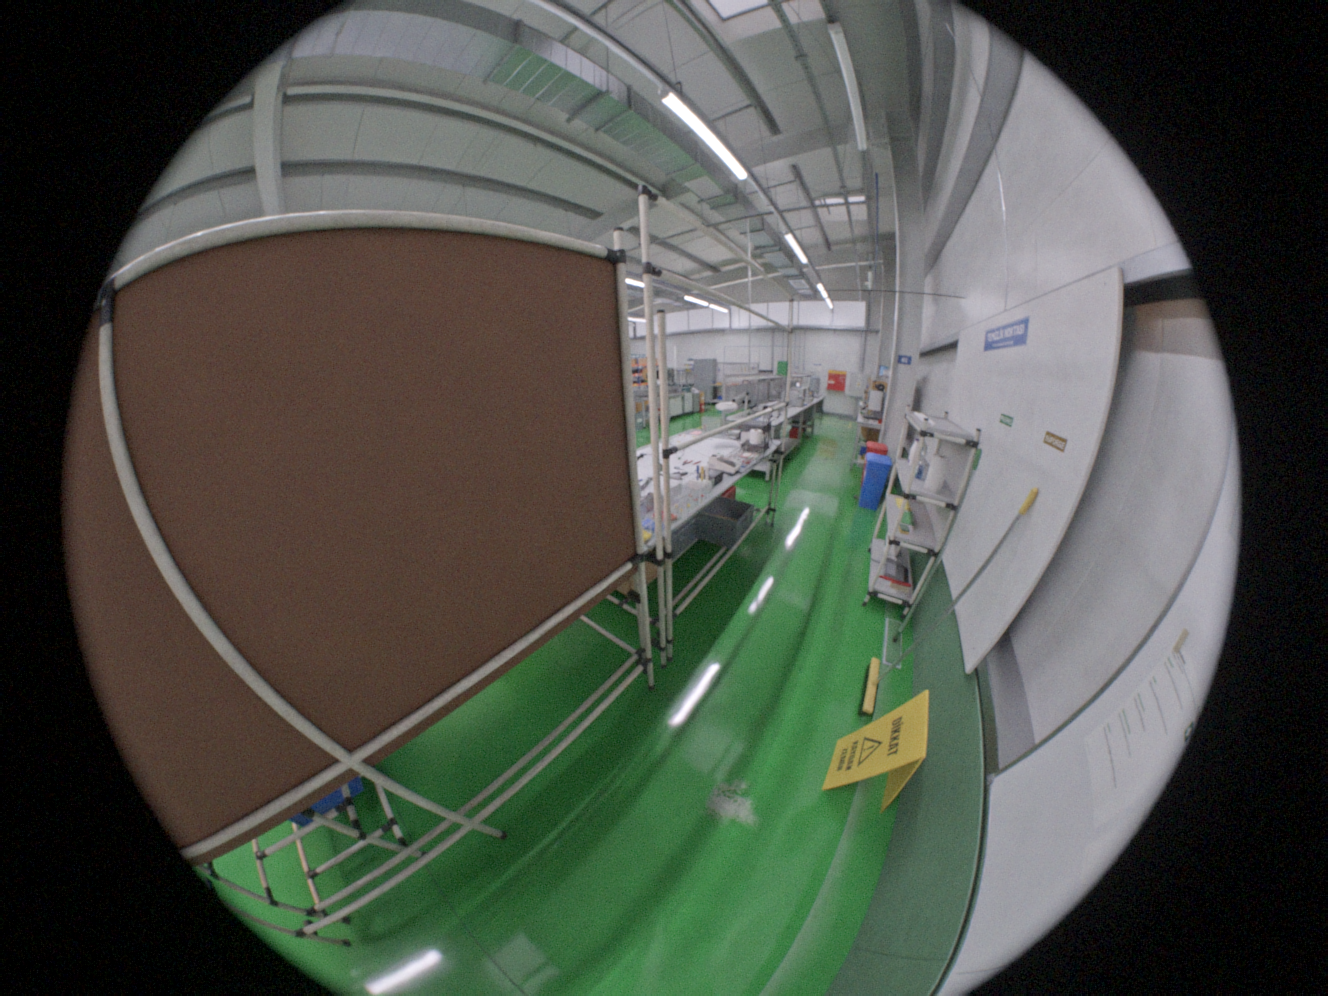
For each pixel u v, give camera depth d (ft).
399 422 1.377
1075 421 1.331
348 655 1.284
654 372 3.070
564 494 2.521
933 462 4.599
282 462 0.910
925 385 10.203
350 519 1.254
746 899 1.831
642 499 5.100
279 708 0.837
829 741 3.622
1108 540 1.070
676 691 4.870
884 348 23.400
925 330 10.387
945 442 5.583
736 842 2.532
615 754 3.837
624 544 3.377
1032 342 1.971
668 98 3.672
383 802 2.272
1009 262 2.638
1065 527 1.428
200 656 0.519
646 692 4.881
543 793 3.206
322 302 0.860
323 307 0.873
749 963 1.073
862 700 4.021
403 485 1.476
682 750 3.863
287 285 0.689
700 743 3.947
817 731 3.824
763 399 17.920
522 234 1.490
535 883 2.029
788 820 2.680
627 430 2.900
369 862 1.607
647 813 3.000
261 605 0.859
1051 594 1.762
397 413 1.355
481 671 2.076
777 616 6.317
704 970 1.065
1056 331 1.461
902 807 2.281
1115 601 0.848
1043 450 1.871
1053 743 0.750
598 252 1.989
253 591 0.824
